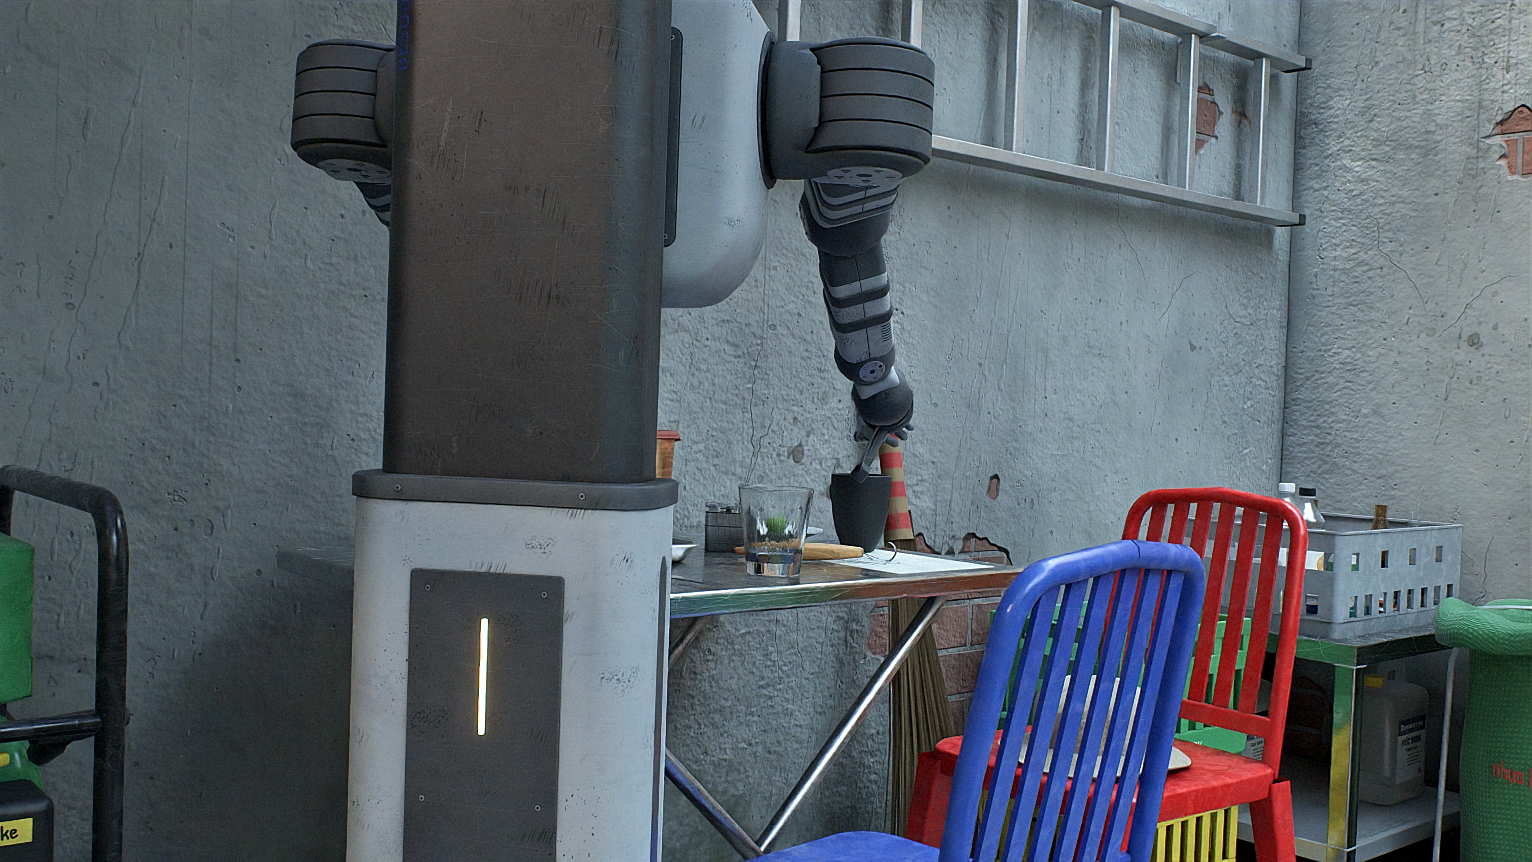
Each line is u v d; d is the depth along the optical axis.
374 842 0.944
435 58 0.944
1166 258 3.079
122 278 1.708
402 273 0.951
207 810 1.799
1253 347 3.315
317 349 1.868
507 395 0.940
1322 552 2.917
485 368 0.942
